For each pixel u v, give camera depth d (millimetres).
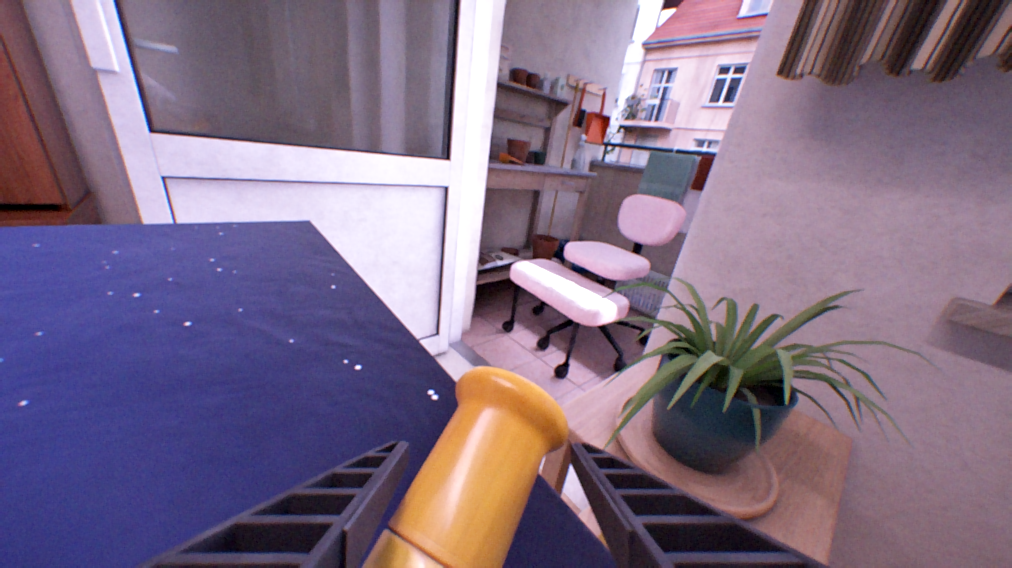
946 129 399
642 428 433
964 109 387
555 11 2043
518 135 2229
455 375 1472
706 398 335
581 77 2384
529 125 2255
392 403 326
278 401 310
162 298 443
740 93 640
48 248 532
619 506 72
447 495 88
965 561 445
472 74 1217
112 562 189
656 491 79
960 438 431
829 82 405
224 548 63
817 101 475
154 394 299
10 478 221
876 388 234
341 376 351
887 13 336
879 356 473
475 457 95
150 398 294
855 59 397
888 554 501
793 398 336
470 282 1695
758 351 299
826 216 489
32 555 187
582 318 1401
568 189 2098
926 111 407
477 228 1588
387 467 91
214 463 248
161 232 658
